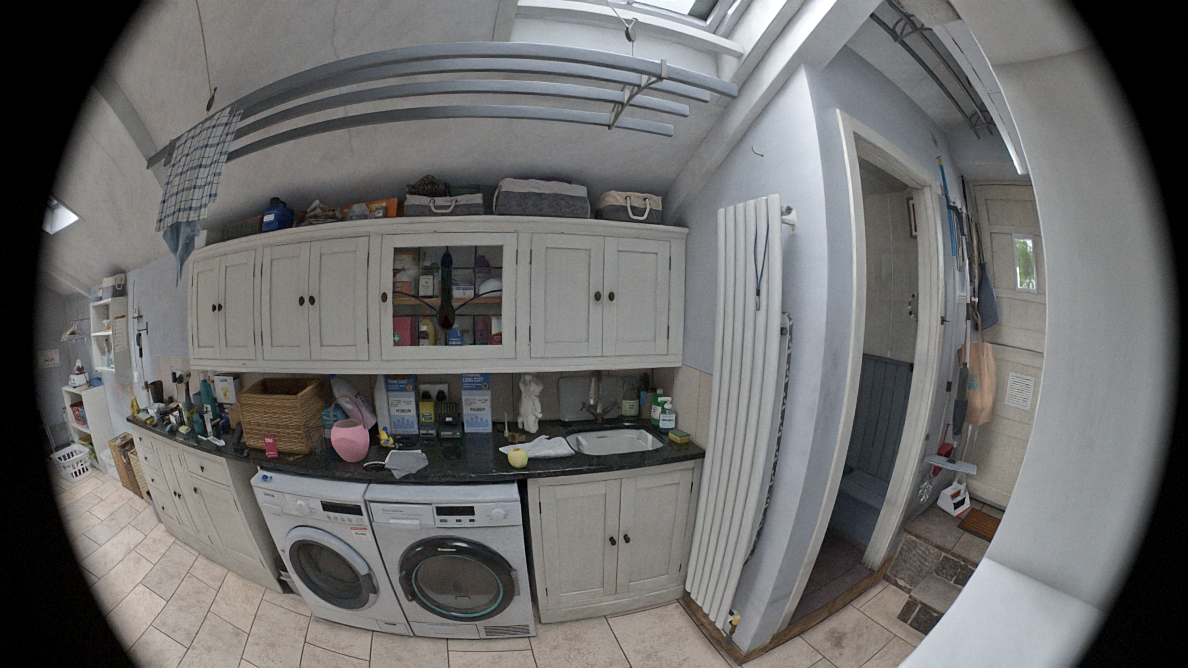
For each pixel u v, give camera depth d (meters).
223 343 1.153
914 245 1.766
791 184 1.108
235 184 1.023
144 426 0.620
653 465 1.558
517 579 1.326
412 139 1.277
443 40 0.872
